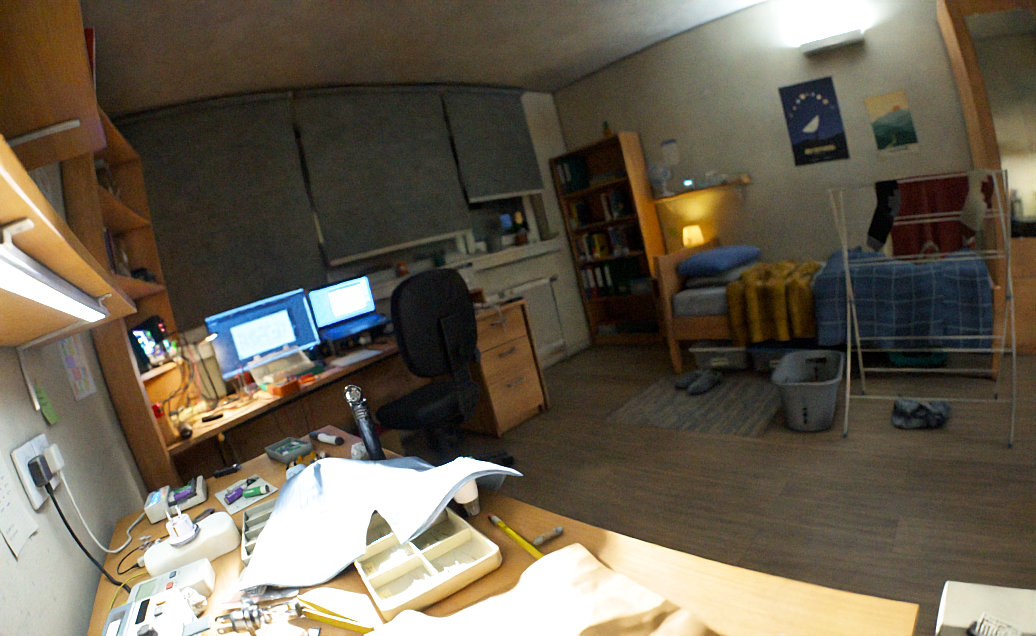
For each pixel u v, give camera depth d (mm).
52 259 245
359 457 733
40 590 297
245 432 2288
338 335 2268
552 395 3302
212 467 1930
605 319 4433
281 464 824
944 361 1921
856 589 970
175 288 2109
